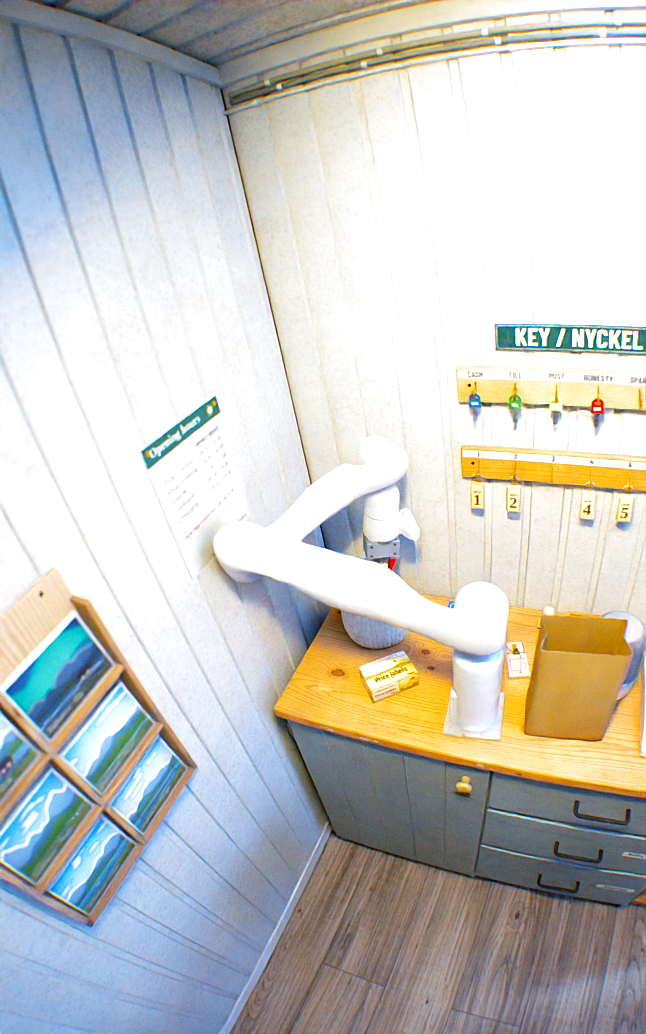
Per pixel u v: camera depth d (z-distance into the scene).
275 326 1.071
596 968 1.068
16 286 0.525
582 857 0.972
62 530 0.637
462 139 0.694
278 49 0.681
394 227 0.827
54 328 0.585
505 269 0.793
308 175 0.825
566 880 1.145
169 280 0.765
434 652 1.142
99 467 0.693
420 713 1.016
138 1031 0.773
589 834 0.951
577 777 0.817
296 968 1.267
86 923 0.622
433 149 0.717
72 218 0.574
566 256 0.735
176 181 0.737
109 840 0.700
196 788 0.945
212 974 1.030
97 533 0.693
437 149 0.715
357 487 0.926
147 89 0.627
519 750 0.894
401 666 1.074
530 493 1.036
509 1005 1.052
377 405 1.063
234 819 1.083
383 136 0.734
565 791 0.883
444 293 0.864
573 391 0.844
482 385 0.915
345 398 1.085
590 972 1.064
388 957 1.254
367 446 0.959
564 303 0.782
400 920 1.347
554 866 1.113
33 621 0.593
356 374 1.040
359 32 0.622
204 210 0.800
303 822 1.444
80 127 0.546
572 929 1.189
